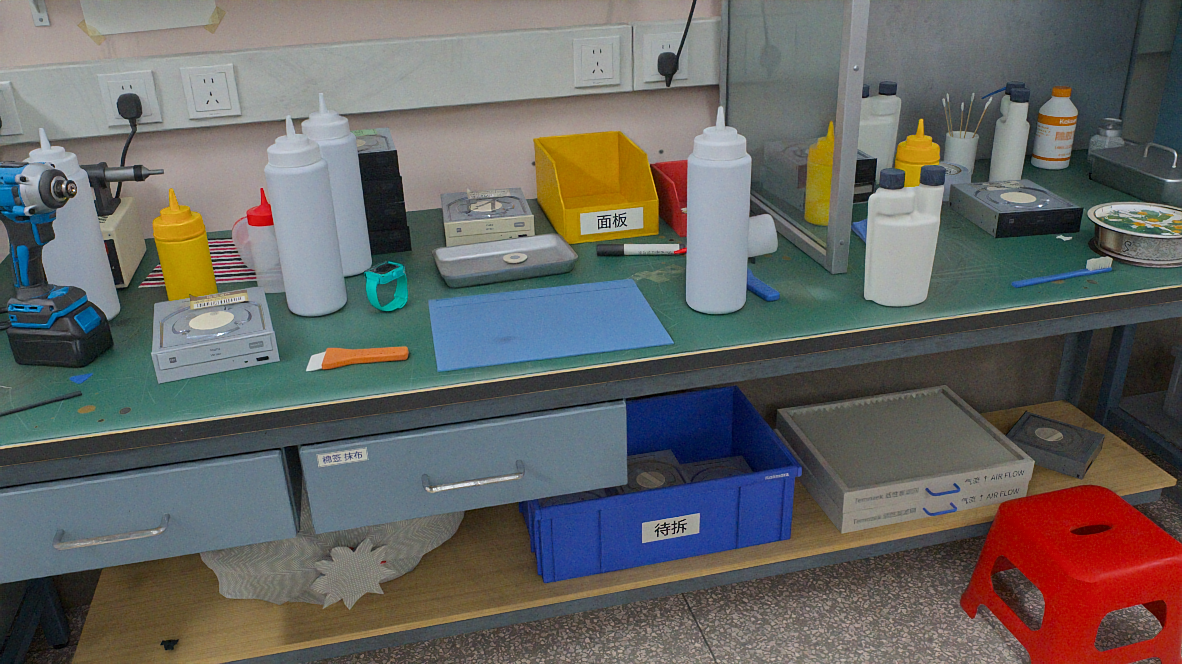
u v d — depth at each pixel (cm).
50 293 122.5
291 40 166.8
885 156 181.0
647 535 177.2
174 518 116.1
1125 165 171.7
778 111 182.1
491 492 125.0
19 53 157.8
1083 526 193.7
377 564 166.8
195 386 117.6
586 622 192.9
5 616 174.7
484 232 159.2
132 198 156.3
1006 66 189.3
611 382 123.9
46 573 115.1
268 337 121.3
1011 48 187.9
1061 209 154.4
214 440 114.5
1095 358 238.7
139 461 113.4
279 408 112.4
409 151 179.4
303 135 128.9
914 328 128.3
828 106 184.0
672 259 151.1
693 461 210.7
